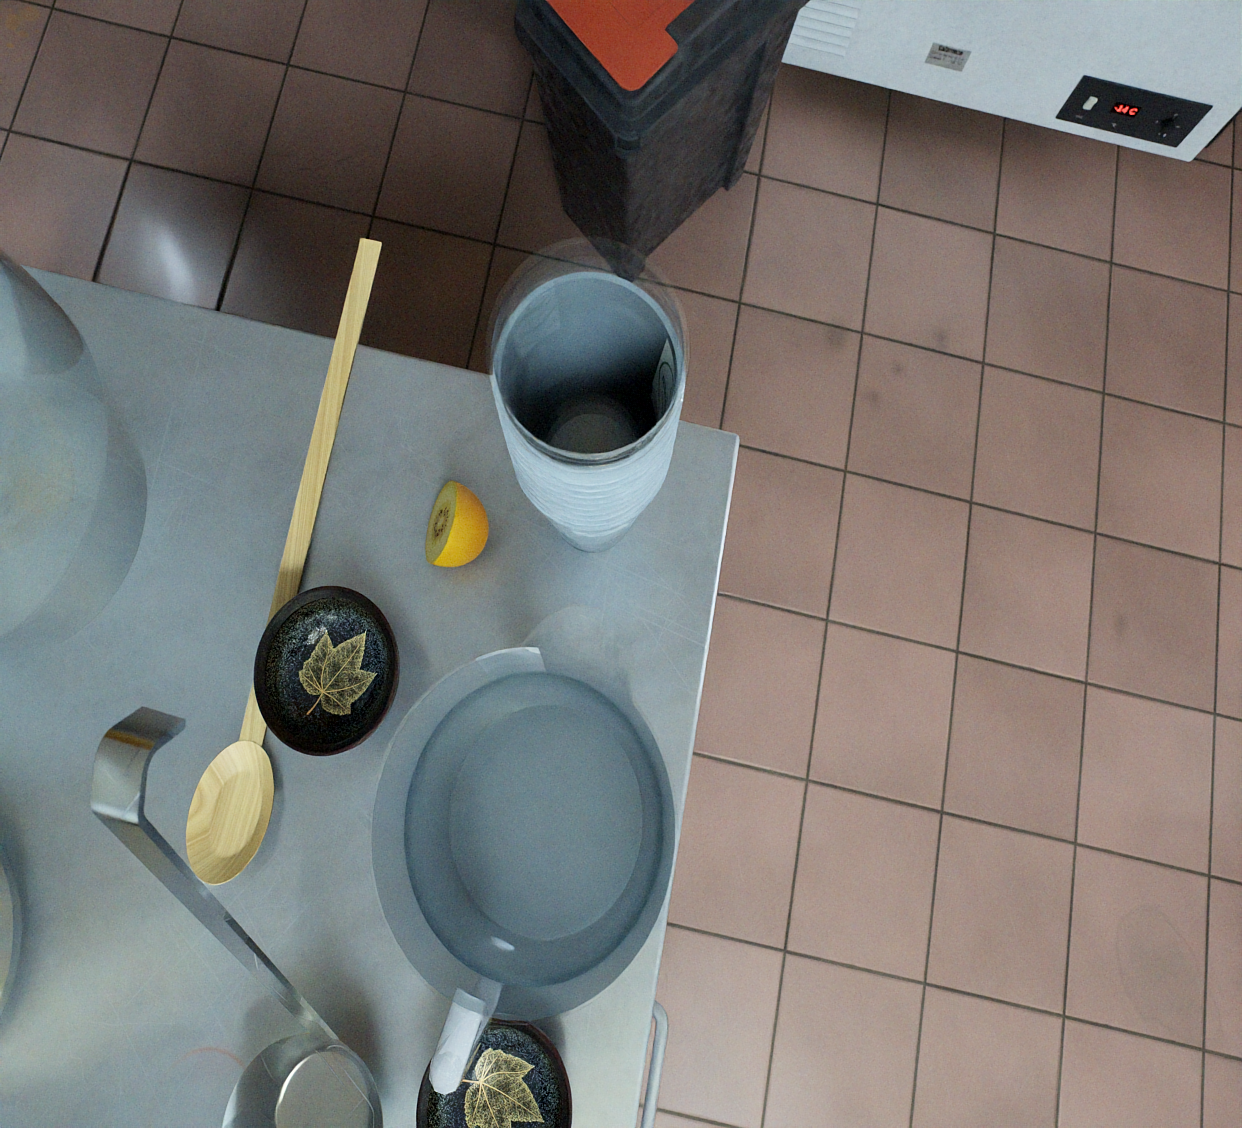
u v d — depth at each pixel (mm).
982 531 1562
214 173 1630
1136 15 1400
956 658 1516
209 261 1596
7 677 565
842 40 1568
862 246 1660
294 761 563
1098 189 1708
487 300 1605
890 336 1627
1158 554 1569
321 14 1706
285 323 1579
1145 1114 1388
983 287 1655
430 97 1681
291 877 549
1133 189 1712
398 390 613
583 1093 533
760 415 1585
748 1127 1359
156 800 554
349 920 546
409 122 1668
